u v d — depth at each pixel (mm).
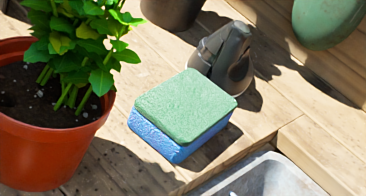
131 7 596
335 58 604
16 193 363
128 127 450
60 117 340
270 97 562
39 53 317
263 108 542
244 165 495
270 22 648
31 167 341
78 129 315
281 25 639
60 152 333
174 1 556
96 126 331
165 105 438
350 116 588
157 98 441
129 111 465
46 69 344
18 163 338
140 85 498
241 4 670
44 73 347
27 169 343
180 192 430
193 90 468
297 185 512
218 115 454
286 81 596
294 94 582
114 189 395
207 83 483
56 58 323
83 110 352
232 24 474
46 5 300
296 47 635
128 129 448
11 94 338
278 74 601
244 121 515
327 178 505
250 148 504
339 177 502
